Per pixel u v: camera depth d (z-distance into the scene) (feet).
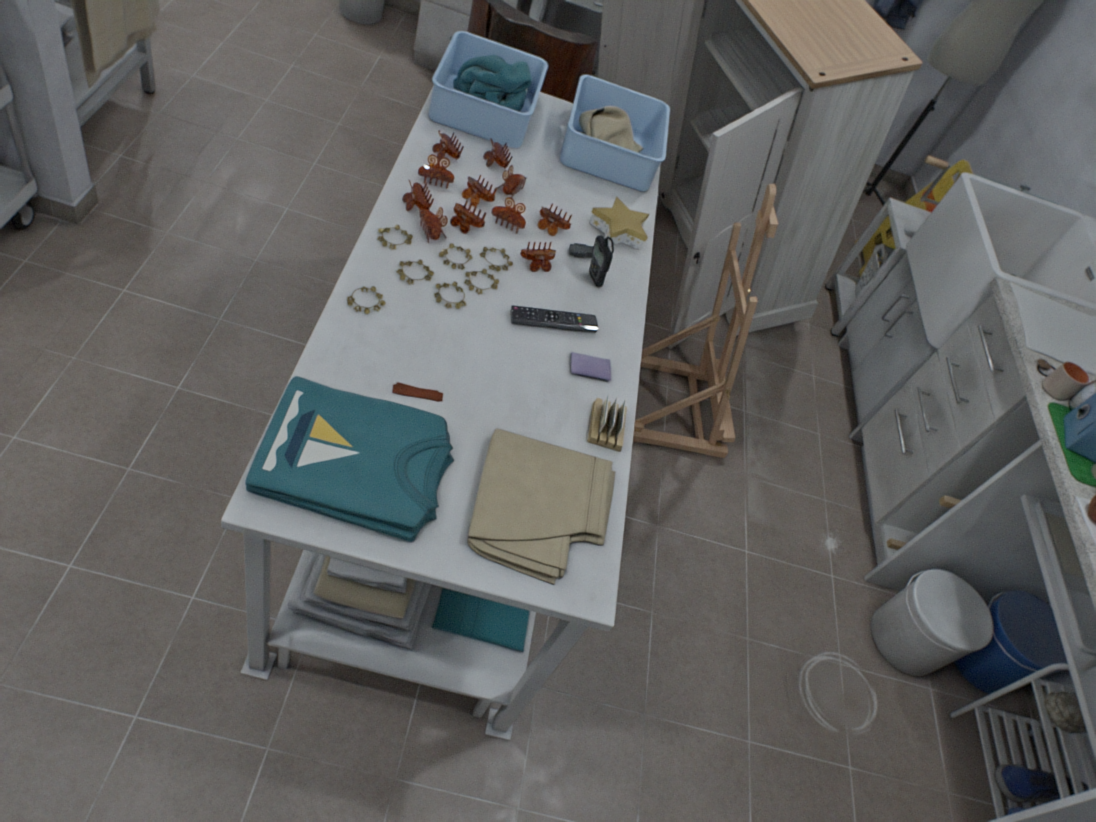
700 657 8.033
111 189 9.679
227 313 9.025
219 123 10.951
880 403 10.000
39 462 7.393
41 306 8.413
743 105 11.591
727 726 7.667
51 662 6.426
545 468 5.499
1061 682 8.487
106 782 6.039
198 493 7.633
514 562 5.035
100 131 10.228
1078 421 6.805
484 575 4.991
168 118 10.730
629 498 8.992
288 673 6.869
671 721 7.547
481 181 7.401
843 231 10.095
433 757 6.778
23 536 6.956
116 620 6.750
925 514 9.037
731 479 9.578
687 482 9.364
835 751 7.816
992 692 8.669
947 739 8.237
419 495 5.084
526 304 6.571
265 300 9.289
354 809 6.381
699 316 10.587
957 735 8.298
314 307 9.427
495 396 5.889
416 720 6.922
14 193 8.548
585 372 6.216
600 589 5.154
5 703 6.171
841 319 11.618
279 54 12.304
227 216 9.934
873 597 9.087
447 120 7.720
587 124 8.112
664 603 8.296
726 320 11.363
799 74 8.317
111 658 6.563
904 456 9.122
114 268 8.974
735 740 7.604
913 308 9.828
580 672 7.592
